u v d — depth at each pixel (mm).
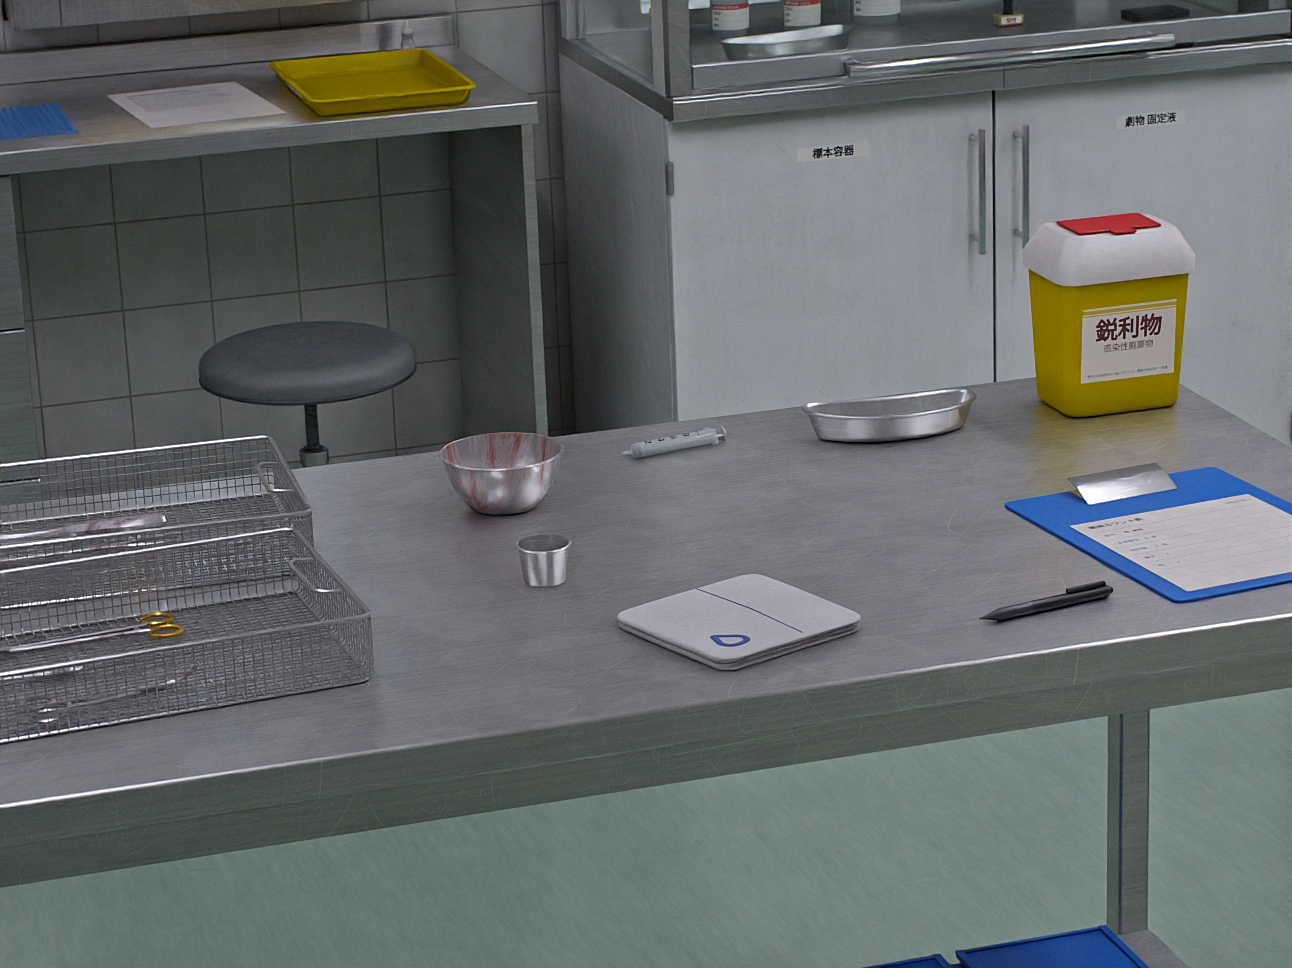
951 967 3443
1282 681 2801
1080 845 4347
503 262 5245
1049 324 3289
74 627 2815
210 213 5450
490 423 5477
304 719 2592
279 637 2622
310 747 2536
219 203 5450
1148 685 2763
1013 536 2952
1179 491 3048
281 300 5529
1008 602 2788
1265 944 4046
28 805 2454
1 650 2743
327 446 5627
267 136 4871
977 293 5210
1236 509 2990
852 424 3225
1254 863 4273
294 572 2763
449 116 4944
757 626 2717
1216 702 4811
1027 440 3228
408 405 5649
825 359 5165
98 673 2707
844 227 5110
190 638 2768
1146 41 5078
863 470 3156
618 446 3260
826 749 2689
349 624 2797
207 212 5448
